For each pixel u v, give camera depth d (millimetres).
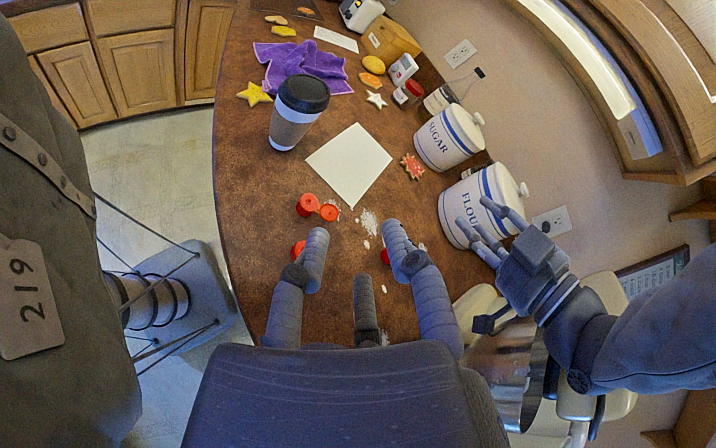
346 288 274
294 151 294
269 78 299
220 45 626
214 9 417
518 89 407
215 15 447
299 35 398
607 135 239
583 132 297
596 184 296
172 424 320
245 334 819
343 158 341
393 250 109
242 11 309
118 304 148
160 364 455
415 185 430
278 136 245
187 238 789
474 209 367
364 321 116
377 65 483
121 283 175
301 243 236
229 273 196
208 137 986
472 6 391
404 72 504
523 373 148
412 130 503
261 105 281
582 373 69
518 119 437
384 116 455
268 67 294
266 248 231
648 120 74
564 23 126
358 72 469
